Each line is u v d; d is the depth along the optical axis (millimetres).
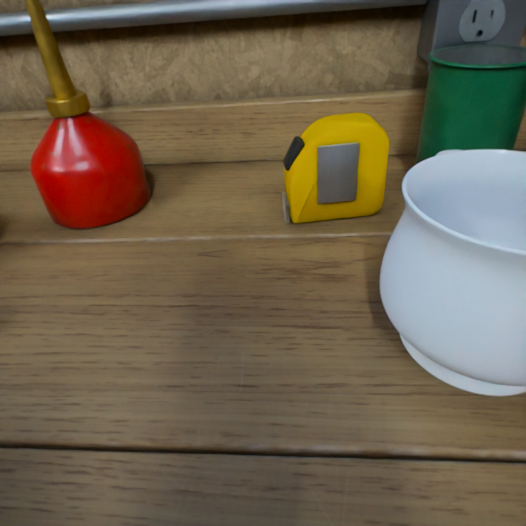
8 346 231
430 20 335
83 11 359
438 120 299
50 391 203
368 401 186
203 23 375
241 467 166
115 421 187
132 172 336
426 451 166
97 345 227
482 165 201
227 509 153
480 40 319
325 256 280
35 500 161
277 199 353
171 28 379
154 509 155
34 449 179
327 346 215
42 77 413
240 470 165
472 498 150
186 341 225
